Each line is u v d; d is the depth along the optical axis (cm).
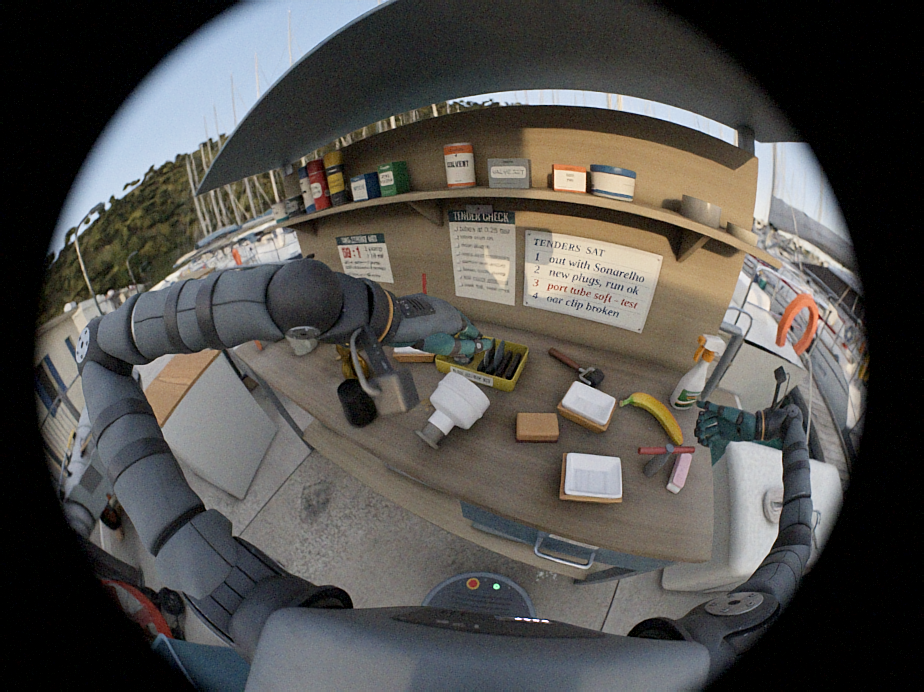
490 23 13.9
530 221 61.9
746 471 47.6
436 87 40.8
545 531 39.6
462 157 50.0
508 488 45.5
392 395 15.3
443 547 103.9
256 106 23.7
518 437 52.1
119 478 6.1
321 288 16.1
